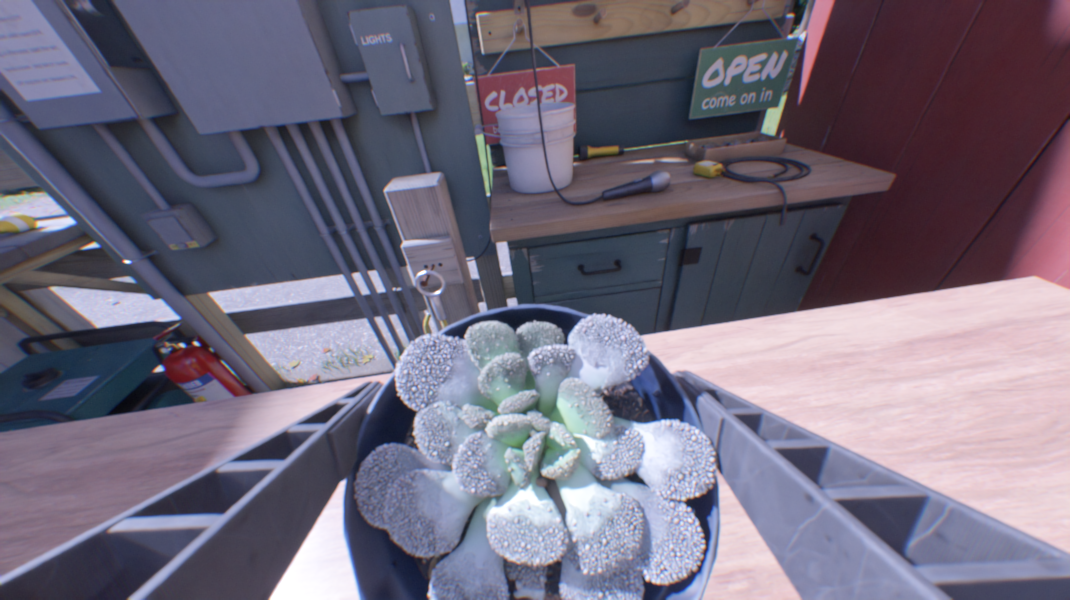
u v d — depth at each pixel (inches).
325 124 37.83
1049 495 10.95
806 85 44.24
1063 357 15.01
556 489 3.37
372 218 42.79
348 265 48.58
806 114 44.83
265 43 29.87
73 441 16.77
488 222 46.72
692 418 3.28
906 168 34.33
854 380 15.13
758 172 34.72
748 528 11.04
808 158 36.51
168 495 2.15
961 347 16.00
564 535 2.97
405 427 3.86
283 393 17.97
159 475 14.76
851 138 39.40
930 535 2.01
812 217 33.63
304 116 33.43
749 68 40.03
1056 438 12.32
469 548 3.14
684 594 2.99
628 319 40.49
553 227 30.30
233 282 48.42
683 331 18.74
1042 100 25.09
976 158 29.07
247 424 16.54
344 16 32.60
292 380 68.27
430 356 3.36
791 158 37.08
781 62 39.98
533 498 3.18
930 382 14.67
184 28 28.78
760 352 16.98
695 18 38.19
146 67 33.12
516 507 3.12
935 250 32.86
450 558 3.15
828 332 17.61
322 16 32.38
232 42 29.62
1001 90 27.07
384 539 3.38
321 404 17.10
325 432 2.84
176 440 16.19
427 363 3.33
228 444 15.71
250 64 30.63
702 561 3.00
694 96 41.25
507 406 3.29
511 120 32.05
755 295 39.23
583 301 38.13
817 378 15.41
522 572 3.25
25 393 45.42
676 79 44.42
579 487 3.16
